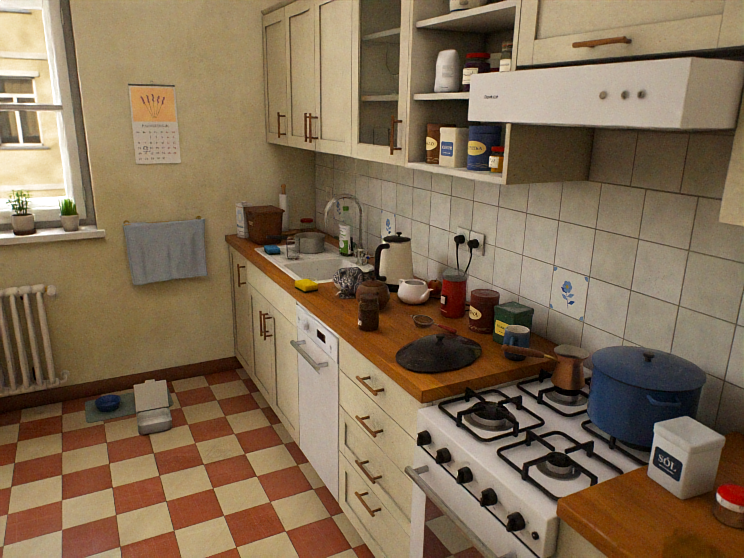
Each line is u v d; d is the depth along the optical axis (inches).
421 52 76.76
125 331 132.92
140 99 121.45
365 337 76.76
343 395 84.35
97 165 121.34
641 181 61.55
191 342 140.86
